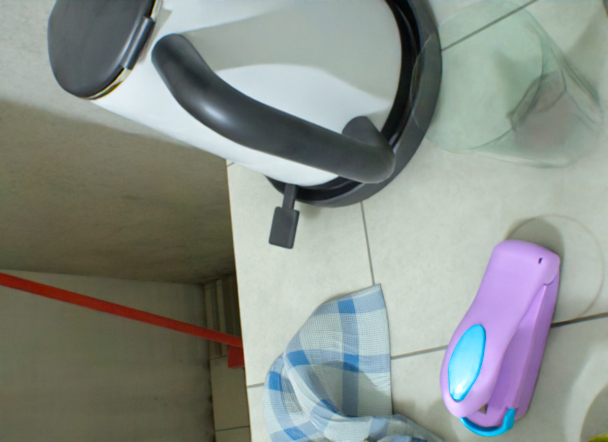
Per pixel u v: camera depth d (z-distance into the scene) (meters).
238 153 0.463
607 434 0.345
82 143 1.048
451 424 0.451
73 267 1.718
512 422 0.401
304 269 0.565
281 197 0.596
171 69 0.346
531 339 0.397
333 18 0.435
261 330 0.592
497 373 0.379
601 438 0.343
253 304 0.603
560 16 0.434
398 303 0.494
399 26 0.485
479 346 0.381
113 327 1.830
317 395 0.474
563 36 0.431
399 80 0.476
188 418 1.922
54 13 0.420
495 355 0.378
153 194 1.295
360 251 0.525
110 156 1.106
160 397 1.875
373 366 0.499
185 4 0.367
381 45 0.463
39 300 1.701
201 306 2.070
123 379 1.808
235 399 1.930
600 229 0.399
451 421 0.451
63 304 1.744
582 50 0.421
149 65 0.373
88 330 1.775
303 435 0.508
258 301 0.599
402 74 0.477
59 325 1.720
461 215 0.466
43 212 1.315
